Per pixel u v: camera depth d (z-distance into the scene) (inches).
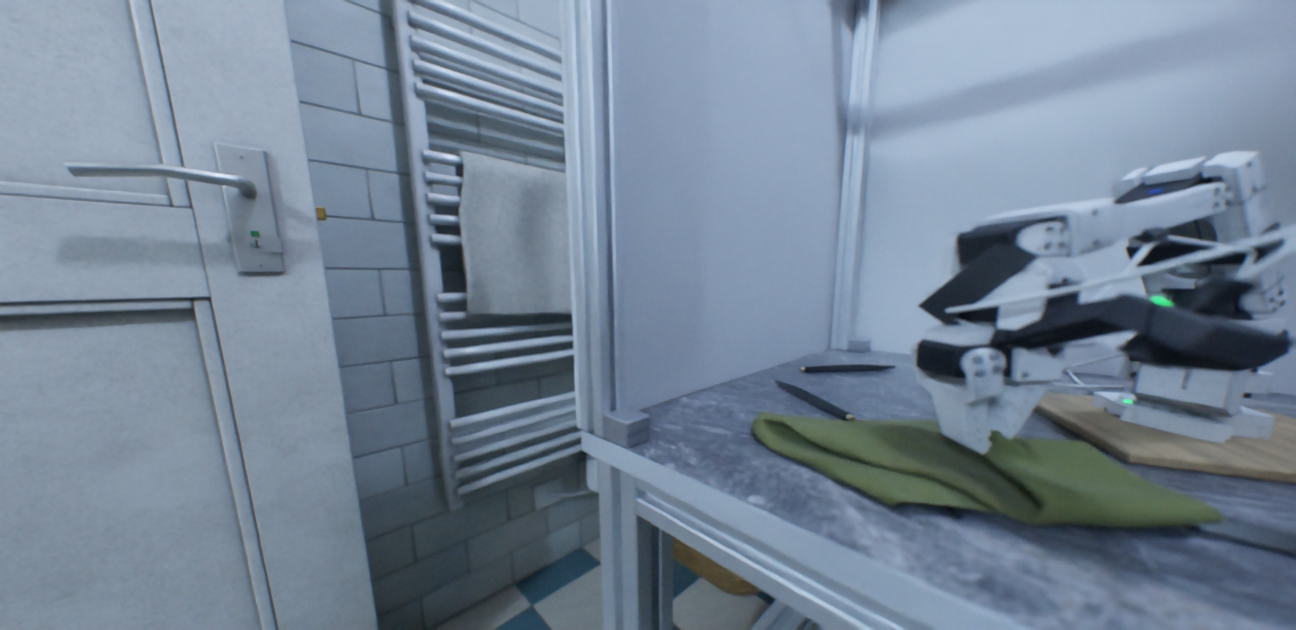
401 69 25.02
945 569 7.03
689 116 15.83
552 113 31.74
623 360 13.31
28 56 14.52
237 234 18.03
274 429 19.87
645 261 15.12
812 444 12.18
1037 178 21.11
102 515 17.00
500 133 31.94
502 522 36.37
